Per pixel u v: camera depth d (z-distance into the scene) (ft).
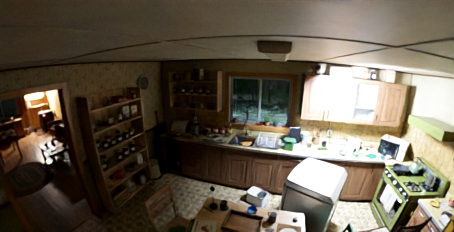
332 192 5.487
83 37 1.969
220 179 10.815
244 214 5.599
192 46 4.084
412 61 3.065
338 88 8.290
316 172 6.785
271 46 3.182
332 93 8.446
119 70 8.830
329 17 1.384
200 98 11.969
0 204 3.191
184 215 8.428
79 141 6.819
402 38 1.495
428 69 3.864
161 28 2.077
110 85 8.374
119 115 8.238
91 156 7.109
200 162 10.975
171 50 5.040
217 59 10.988
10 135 10.282
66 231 6.007
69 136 6.397
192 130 11.307
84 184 7.010
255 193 9.350
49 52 2.581
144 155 10.368
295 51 4.771
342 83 8.177
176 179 11.535
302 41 2.925
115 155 8.893
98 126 7.595
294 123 10.504
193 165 11.187
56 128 15.396
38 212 6.474
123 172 8.746
